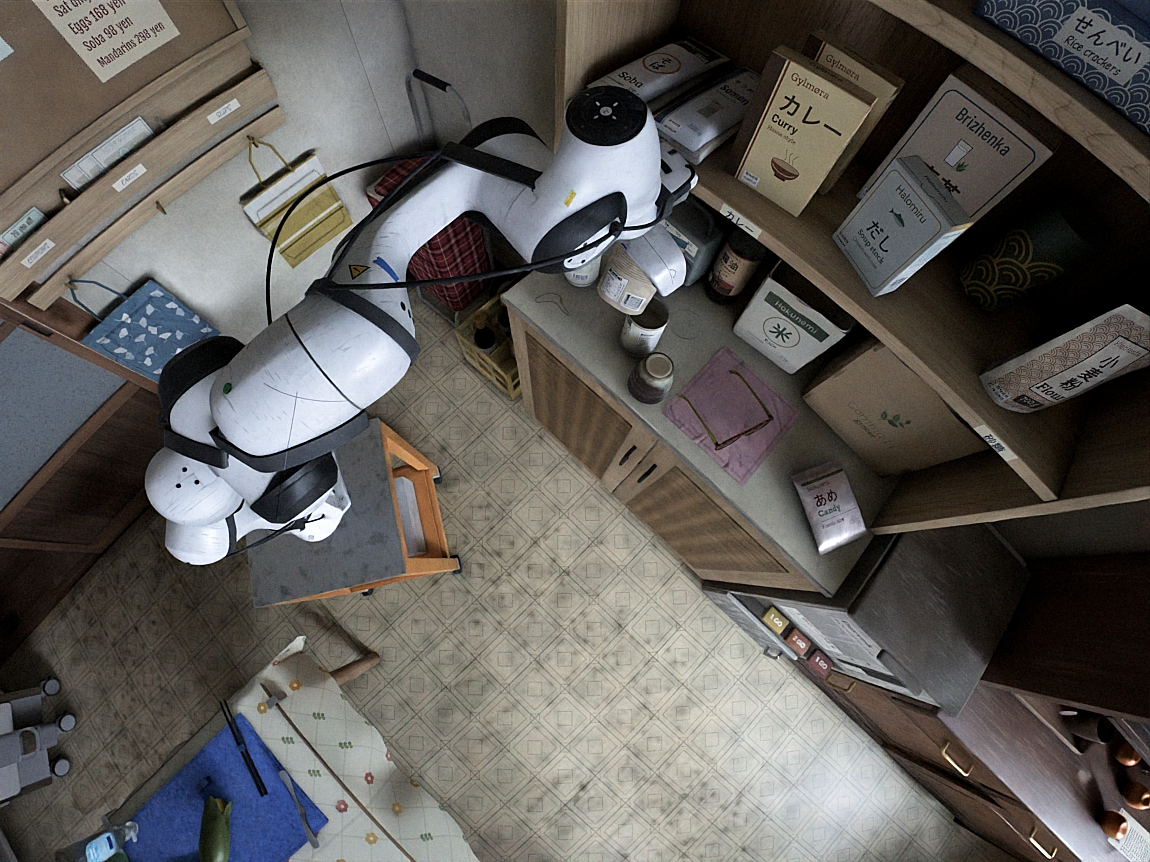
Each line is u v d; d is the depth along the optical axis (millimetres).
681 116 502
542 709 1395
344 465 973
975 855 1192
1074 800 620
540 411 1418
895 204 393
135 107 713
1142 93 181
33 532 1177
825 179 497
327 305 320
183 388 348
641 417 812
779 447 798
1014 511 460
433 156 365
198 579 1485
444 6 881
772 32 493
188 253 1057
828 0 415
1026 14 200
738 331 853
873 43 418
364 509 944
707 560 1209
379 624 1466
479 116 1148
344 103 1088
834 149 402
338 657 1426
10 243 675
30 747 1088
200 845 620
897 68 420
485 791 1306
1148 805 565
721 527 925
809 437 805
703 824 1275
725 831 1266
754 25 501
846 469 787
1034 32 204
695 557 1288
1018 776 645
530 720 1383
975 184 390
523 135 380
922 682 639
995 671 652
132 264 948
